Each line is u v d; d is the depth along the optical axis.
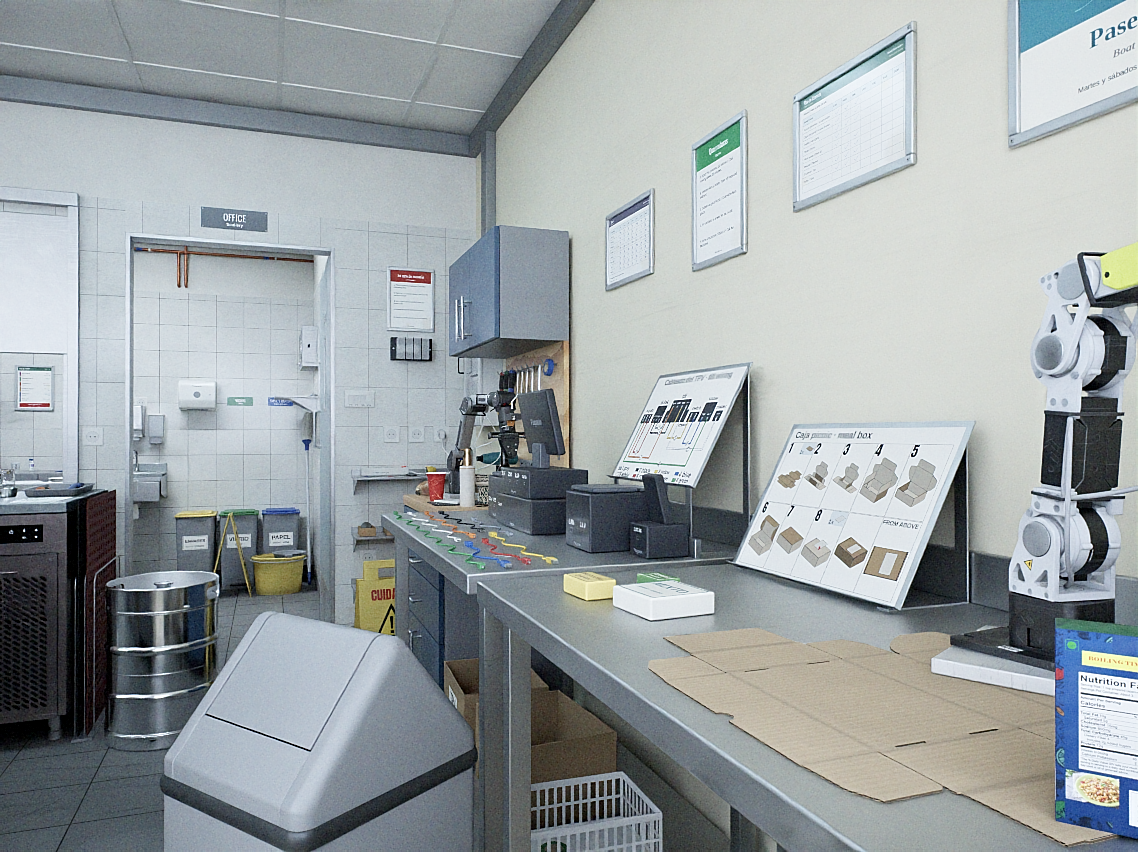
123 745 2.911
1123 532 1.040
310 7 2.963
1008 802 0.560
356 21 3.064
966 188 1.274
